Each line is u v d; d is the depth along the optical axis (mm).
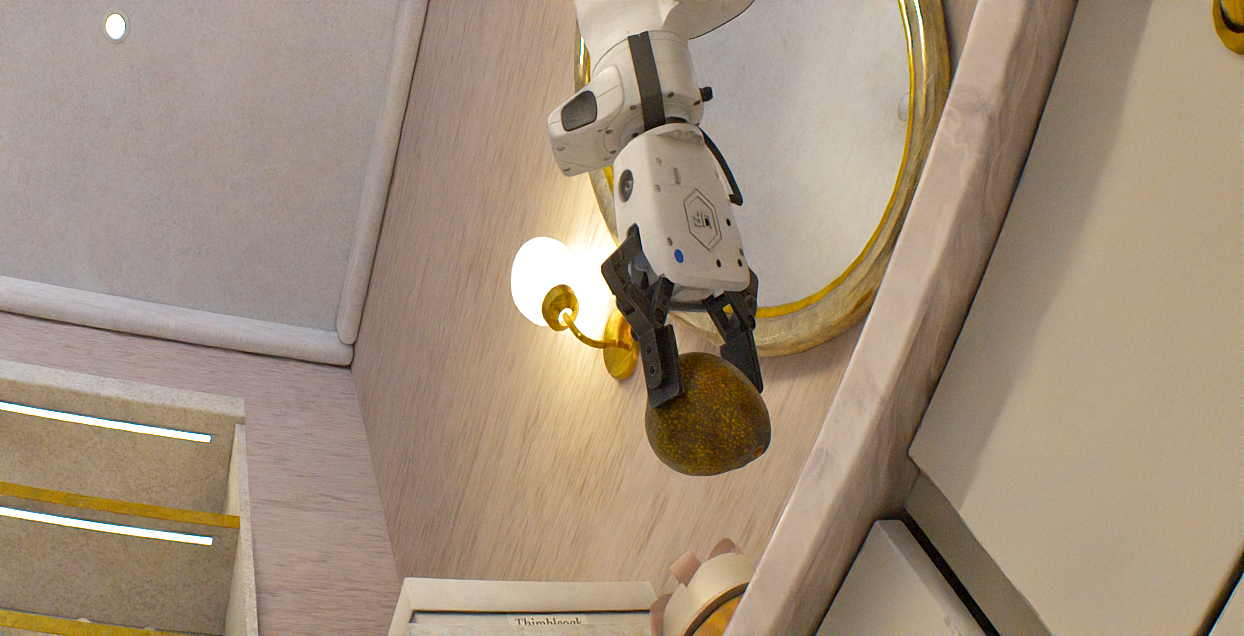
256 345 2618
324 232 2623
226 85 2396
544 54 1541
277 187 2541
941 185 230
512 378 1530
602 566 1146
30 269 2504
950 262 226
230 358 2593
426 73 2269
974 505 219
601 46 630
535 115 1556
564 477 1292
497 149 1723
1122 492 166
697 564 704
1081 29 193
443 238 1994
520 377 1498
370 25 2399
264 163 2505
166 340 2577
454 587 888
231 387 2477
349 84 2456
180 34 2318
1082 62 192
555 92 1480
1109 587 165
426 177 2173
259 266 2630
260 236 2592
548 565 1303
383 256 2496
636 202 571
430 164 2152
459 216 1903
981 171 216
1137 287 169
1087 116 190
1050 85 208
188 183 2488
